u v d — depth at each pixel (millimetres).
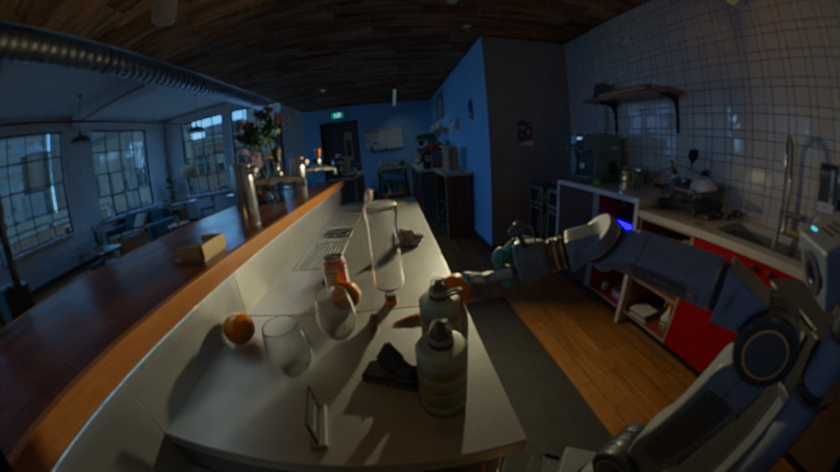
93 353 161
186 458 239
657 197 1408
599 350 1398
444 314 431
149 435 191
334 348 505
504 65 2702
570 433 901
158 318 294
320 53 2730
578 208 2081
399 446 289
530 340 1631
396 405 364
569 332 1636
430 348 333
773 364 101
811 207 454
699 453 218
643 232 327
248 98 4686
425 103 6586
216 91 3572
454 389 323
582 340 1528
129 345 218
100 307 264
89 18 577
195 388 342
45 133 1754
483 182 3244
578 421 953
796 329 86
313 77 3615
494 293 2294
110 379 161
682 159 1477
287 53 2521
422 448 285
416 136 6256
